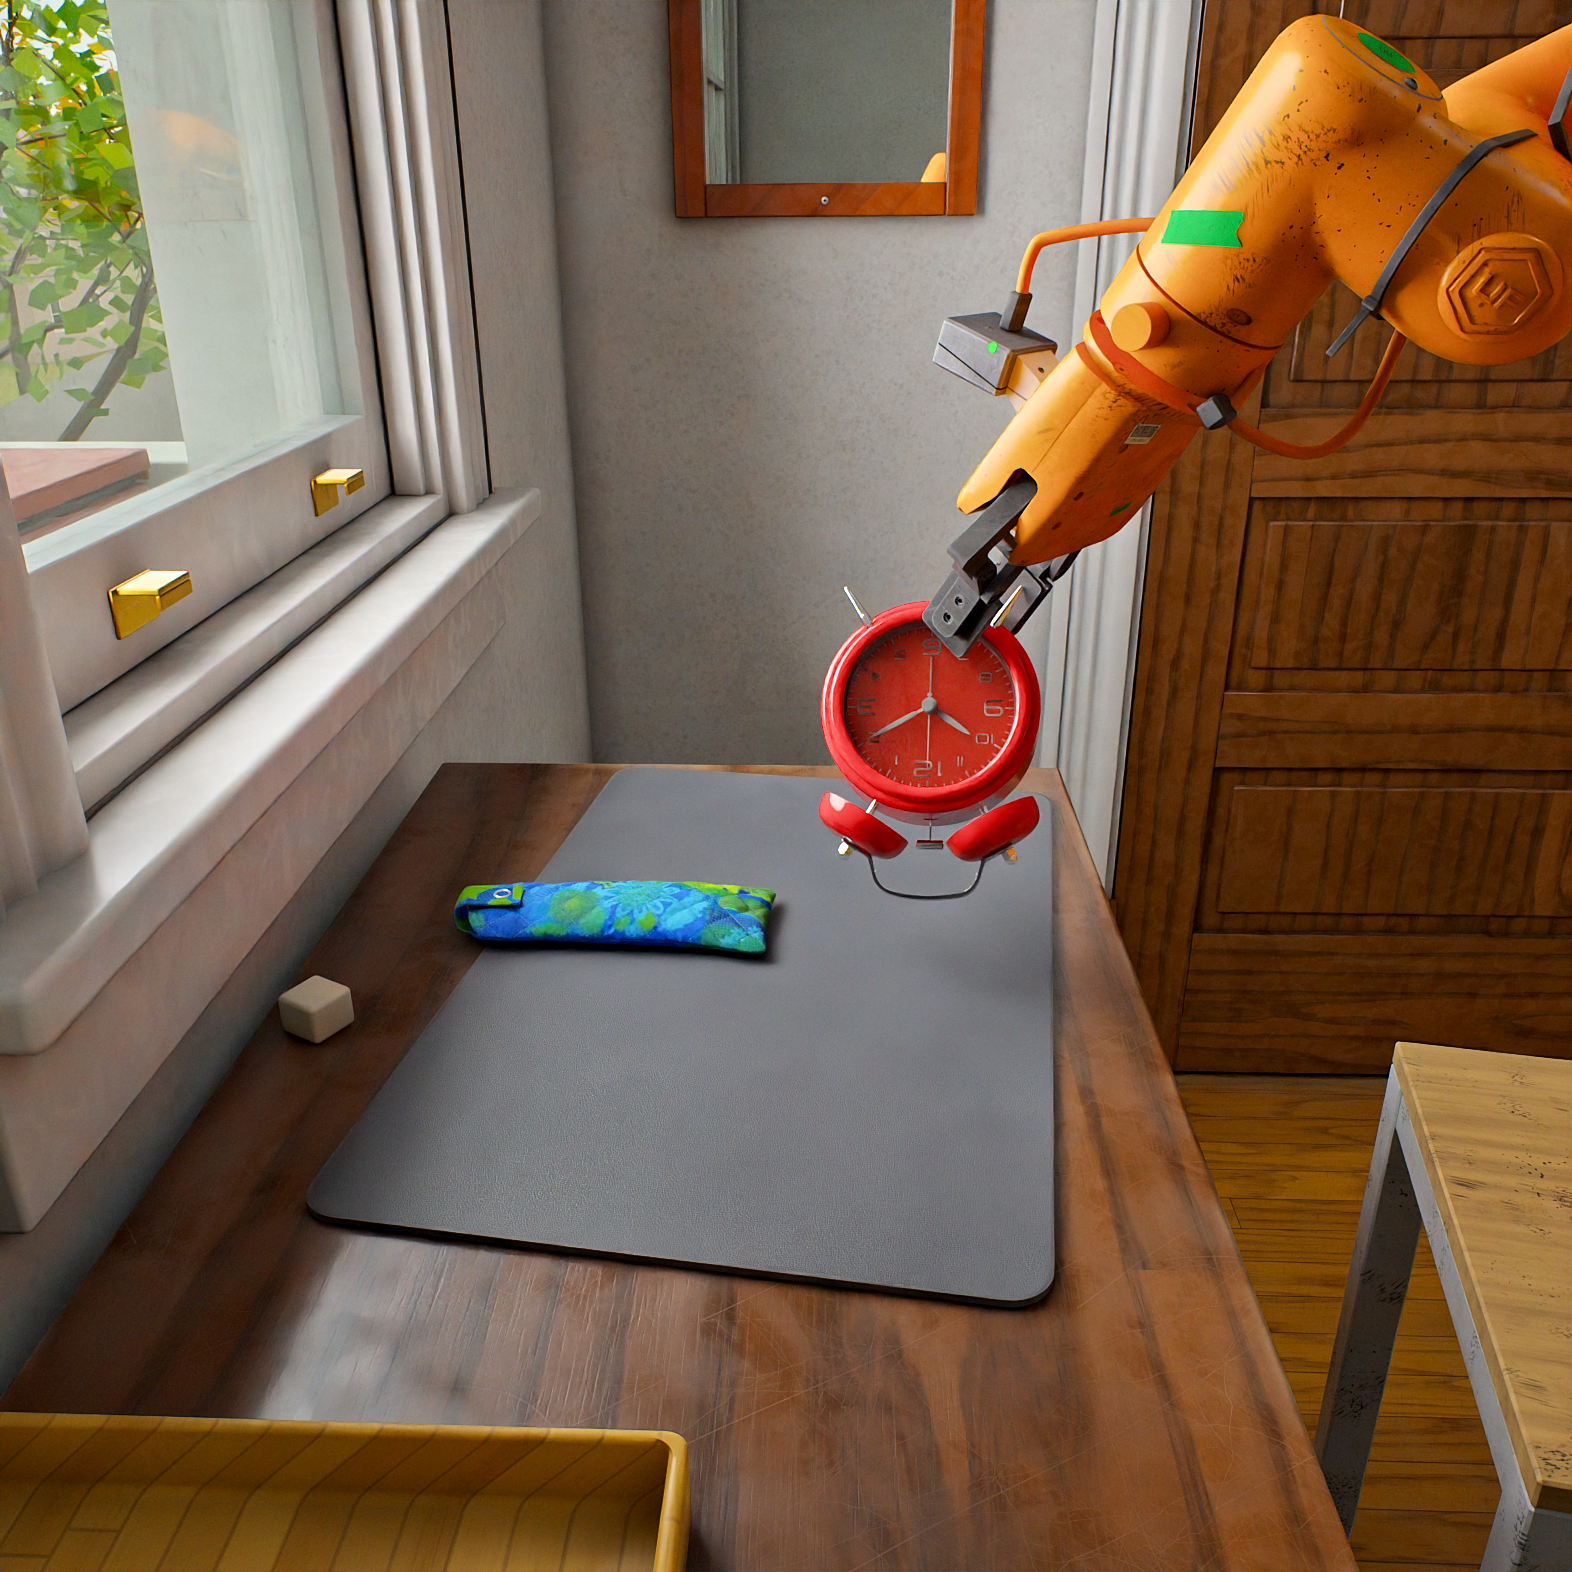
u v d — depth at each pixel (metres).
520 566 1.420
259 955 0.785
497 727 1.330
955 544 0.637
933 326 1.609
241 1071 0.680
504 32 1.331
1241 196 0.528
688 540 1.724
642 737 1.834
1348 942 1.915
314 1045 0.700
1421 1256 1.673
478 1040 0.695
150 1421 0.443
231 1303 0.538
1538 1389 0.603
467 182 1.205
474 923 0.779
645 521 1.716
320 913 0.877
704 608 1.758
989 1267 0.546
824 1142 0.619
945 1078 0.663
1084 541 0.670
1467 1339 0.670
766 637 1.770
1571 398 1.623
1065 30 1.481
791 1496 0.456
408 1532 0.438
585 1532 0.438
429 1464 0.443
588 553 1.736
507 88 1.345
